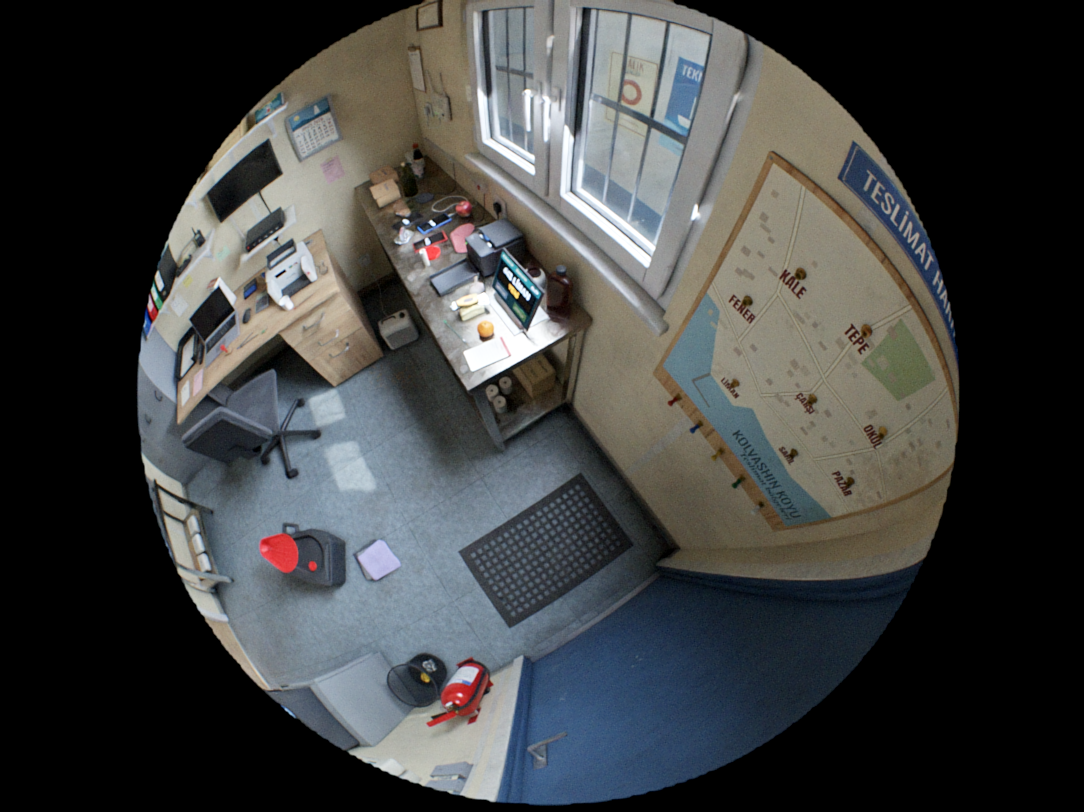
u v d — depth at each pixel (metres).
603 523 1.759
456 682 0.966
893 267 0.266
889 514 0.418
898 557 0.304
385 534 1.693
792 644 0.453
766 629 0.585
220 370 1.274
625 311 0.999
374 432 1.937
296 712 0.463
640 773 0.308
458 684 0.947
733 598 0.865
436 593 1.577
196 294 1.258
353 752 0.482
